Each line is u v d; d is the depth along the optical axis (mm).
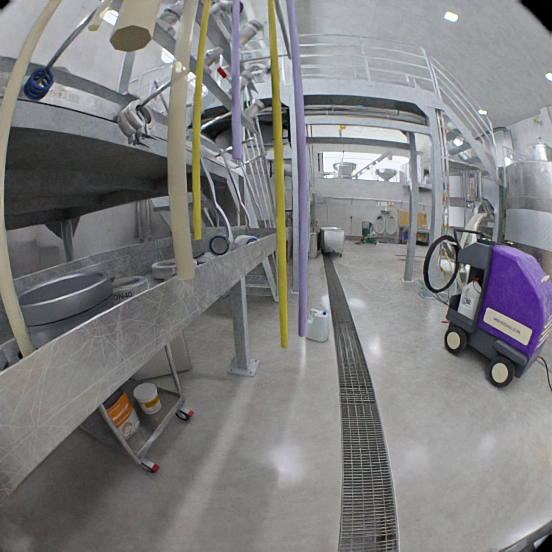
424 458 720
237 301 1458
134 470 734
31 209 935
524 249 1559
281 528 529
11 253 1286
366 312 2534
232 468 837
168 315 187
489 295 1172
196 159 232
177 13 200
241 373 1571
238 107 384
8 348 132
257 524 551
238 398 1334
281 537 487
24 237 1433
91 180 881
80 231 2334
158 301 173
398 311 2491
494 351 1095
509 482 305
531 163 1117
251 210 1734
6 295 62
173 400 1098
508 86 2598
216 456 902
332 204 10446
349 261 5509
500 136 6134
